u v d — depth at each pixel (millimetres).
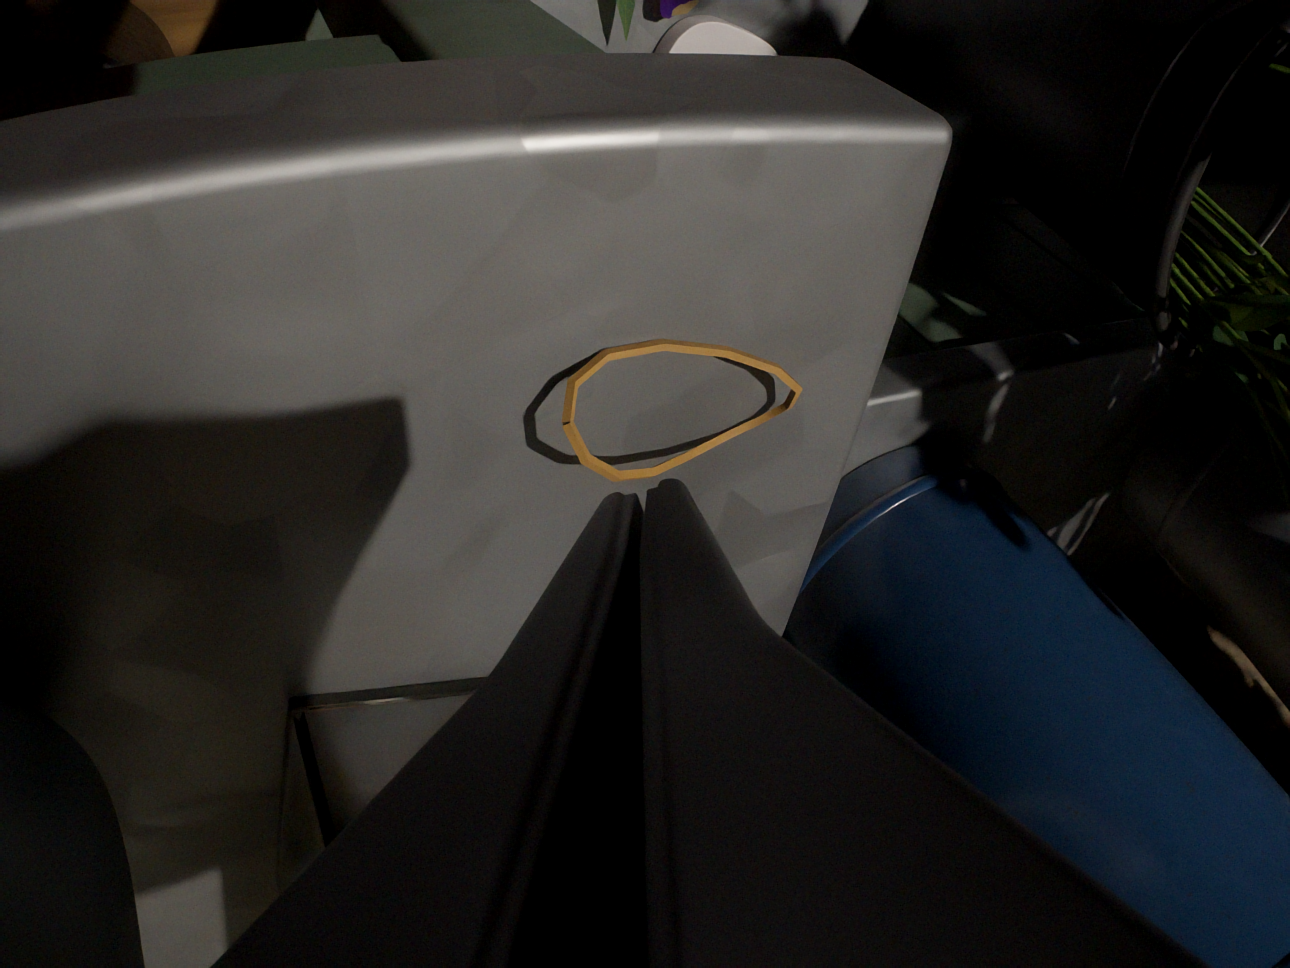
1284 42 293
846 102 122
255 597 127
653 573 58
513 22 216
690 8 459
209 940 197
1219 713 668
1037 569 376
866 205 128
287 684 143
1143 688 327
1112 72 363
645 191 110
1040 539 398
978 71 444
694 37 466
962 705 347
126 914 99
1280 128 442
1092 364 471
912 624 375
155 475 105
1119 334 493
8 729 100
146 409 98
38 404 90
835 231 128
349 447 117
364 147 91
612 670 52
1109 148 374
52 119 91
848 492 423
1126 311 548
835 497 425
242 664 135
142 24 515
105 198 80
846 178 122
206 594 122
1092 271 585
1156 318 393
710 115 109
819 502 175
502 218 104
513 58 118
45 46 340
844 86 128
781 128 113
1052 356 457
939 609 371
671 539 61
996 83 433
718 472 155
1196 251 450
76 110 94
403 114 97
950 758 343
